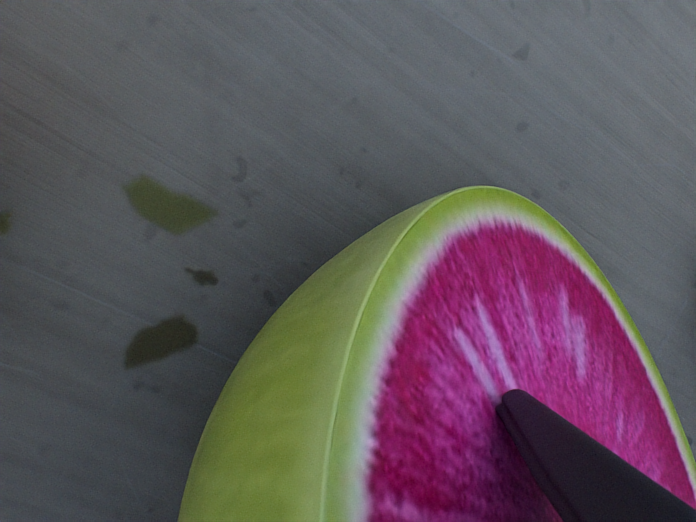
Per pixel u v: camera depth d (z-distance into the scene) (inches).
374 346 2.07
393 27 3.70
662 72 4.27
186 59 3.43
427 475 2.09
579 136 4.22
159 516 4.05
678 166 4.50
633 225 4.52
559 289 3.26
